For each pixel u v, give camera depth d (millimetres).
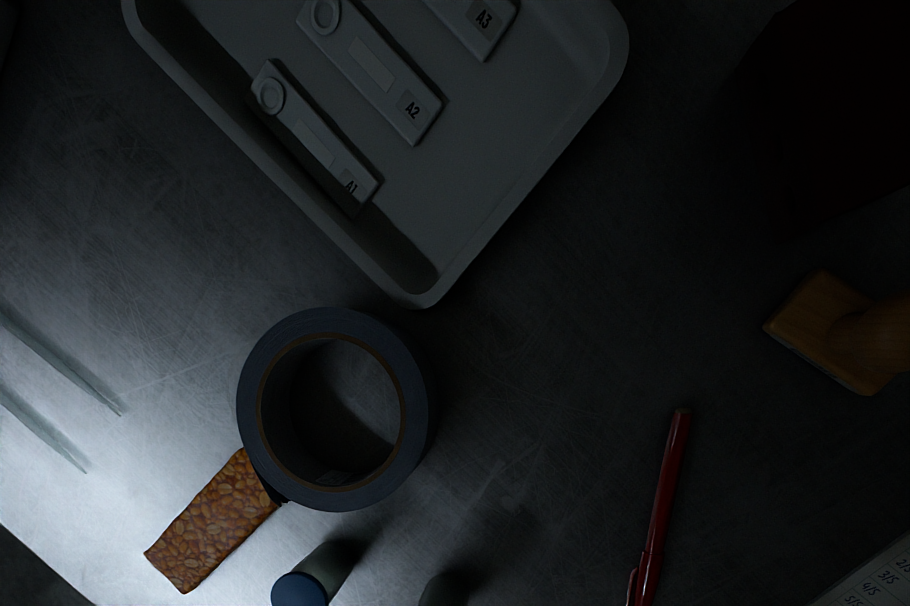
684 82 265
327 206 309
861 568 324
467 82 280
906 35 210
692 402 315
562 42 266
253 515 391
